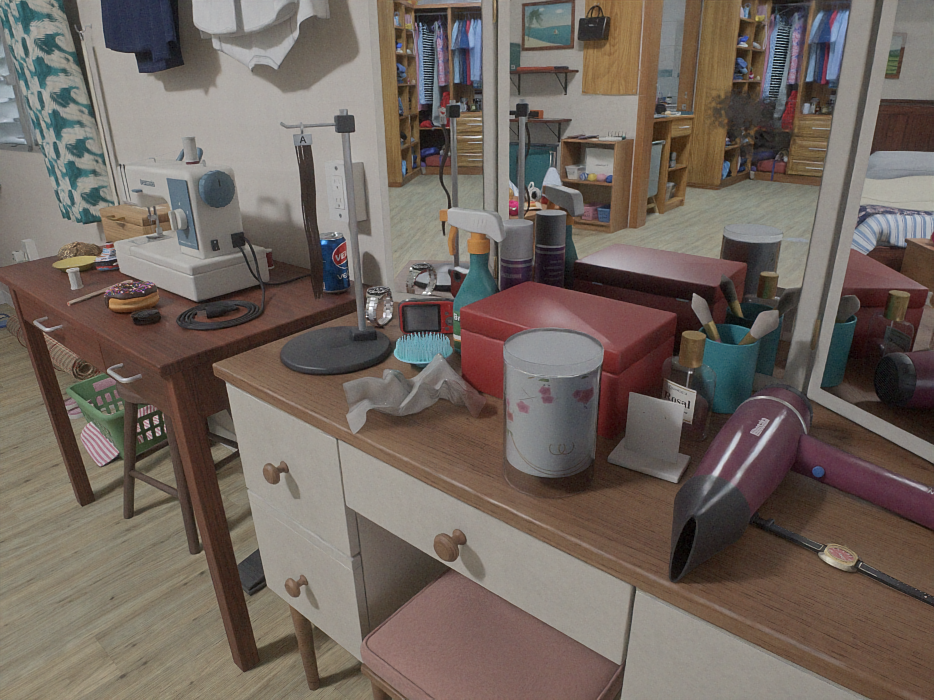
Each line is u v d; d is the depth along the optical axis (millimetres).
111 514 1818
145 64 1576
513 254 940
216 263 1260
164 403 1100
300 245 1499
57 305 1279
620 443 714
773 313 729
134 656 1349
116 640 1389
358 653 983
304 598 1049
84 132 1974
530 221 948
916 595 494
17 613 1458
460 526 699
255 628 1425
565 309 819
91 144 1999
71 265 1560
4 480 1980
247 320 1155
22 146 2659
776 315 728
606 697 776
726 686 528
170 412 1080
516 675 799
